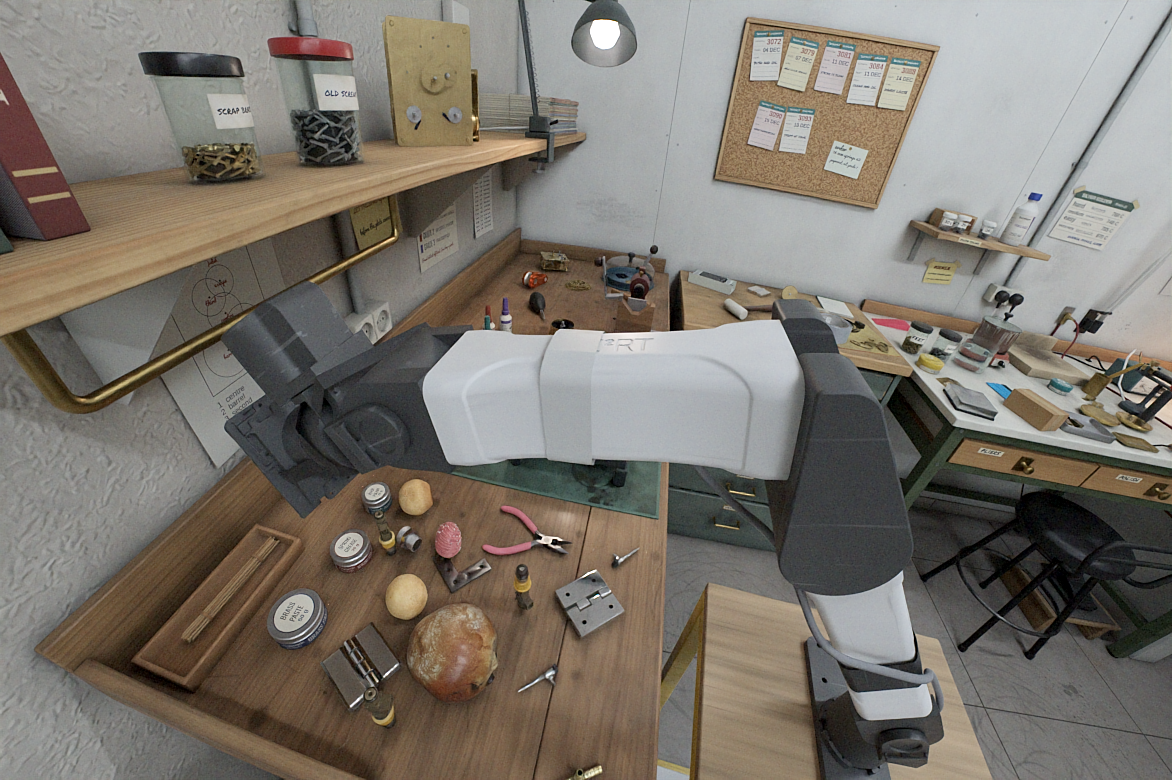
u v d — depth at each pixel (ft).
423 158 1.582
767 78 3.772
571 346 0.658
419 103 1.917
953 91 3.506
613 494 2.162
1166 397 3.094
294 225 0.933
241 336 0.724
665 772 2.808
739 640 1.525
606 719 1.330
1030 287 4.249
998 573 4.847
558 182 4.796
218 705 1.221
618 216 4.884
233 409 1.668
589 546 1.904
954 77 3.448
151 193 0.907
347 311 2.349
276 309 0.705
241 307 1.634
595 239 5.094
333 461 0.843
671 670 2.080
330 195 1.030
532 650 1.502
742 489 4.835
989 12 3.143
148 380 0.715
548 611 1.634
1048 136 3.499
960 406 3.108
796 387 0.517
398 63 1.786
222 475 1.665
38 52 0.882
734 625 1.574
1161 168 3.397
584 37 2.323
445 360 0.708
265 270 1.721
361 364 0.776
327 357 0.770
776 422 0.545
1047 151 3.563
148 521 1.365
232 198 0.879
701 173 4.433
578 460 0.702
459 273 3.712
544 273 4.706
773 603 1.657
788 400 0.523
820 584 0.644
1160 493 2.968
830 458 0.509
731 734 1.263
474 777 1.166
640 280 3.171
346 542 1.691
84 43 0.964
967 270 4.321
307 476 0.984
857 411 0.465
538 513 2.033
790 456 0.568
